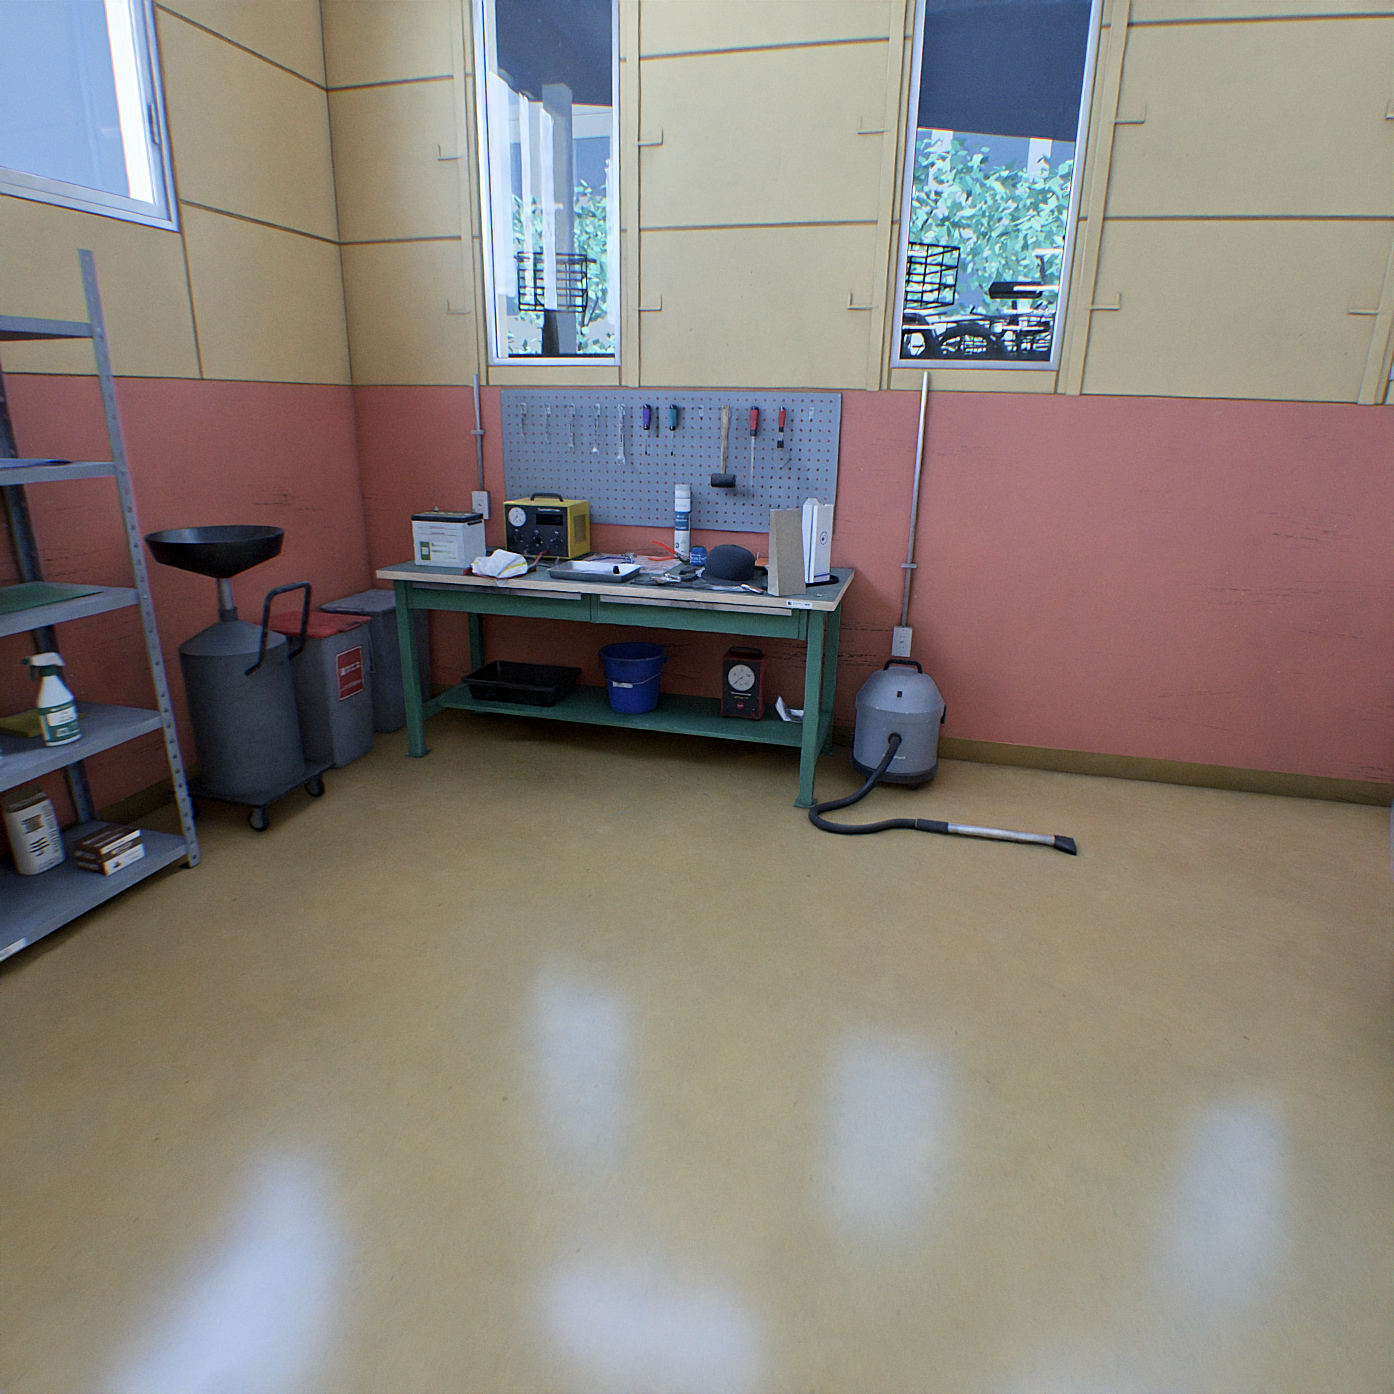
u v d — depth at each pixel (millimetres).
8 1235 1497
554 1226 1564
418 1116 1805
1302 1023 2122
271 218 3367
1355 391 2965
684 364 3544
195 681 2856
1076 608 3437
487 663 4223
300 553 3746
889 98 3054
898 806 3302
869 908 2614
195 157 2989
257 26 3172
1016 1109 1852
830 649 3649
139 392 2892
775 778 3535
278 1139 1734
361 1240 1524
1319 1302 1425
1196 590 3300
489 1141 1747
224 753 2926
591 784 3446
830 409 3436
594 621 3280
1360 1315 1401
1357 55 2674
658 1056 1995
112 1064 1915
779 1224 1577
